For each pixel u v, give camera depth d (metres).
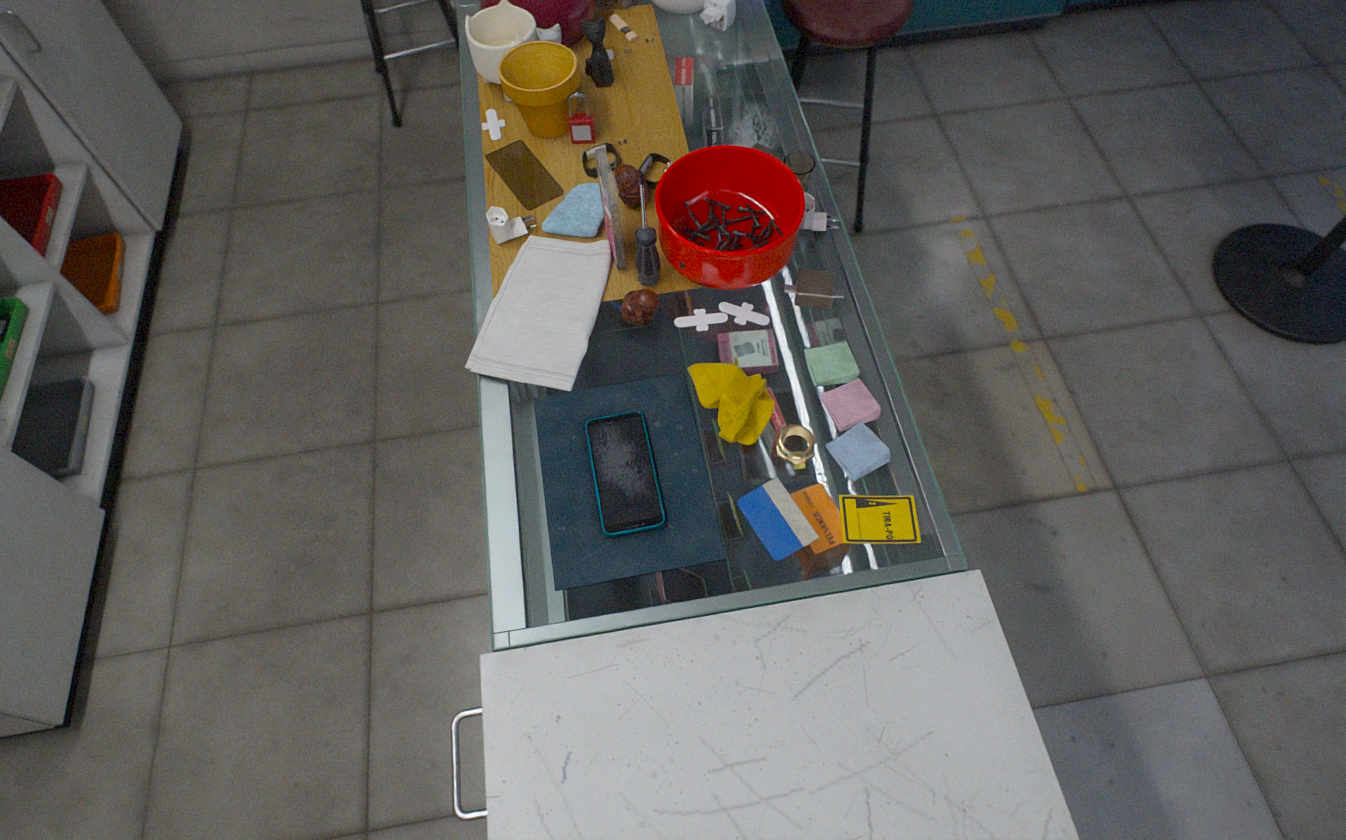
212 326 2.319
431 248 2.448
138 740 1.765
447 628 1.874
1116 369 2.190
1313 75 2.762
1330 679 1.783
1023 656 1.819
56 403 2.072
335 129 2.717
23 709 1.599
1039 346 2.232
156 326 2.322
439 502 2.032
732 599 0.943
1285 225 2.403
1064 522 1.975
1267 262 2.319
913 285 2.344
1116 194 2.507
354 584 1.931
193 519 2.022
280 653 1.853
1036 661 1.813
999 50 2.856
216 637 1.874
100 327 2.088
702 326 1.126
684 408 1.060
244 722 1.780
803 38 2.199
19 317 1.849
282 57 2.846
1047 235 2.429
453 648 1.851
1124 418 2.115
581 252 1.187
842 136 2.656
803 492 1.114
